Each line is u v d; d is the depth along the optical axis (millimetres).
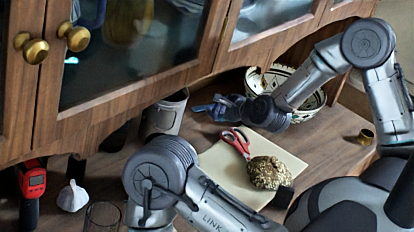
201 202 797
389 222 882
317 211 909
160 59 1068
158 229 830
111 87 911
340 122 1803
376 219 882
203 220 802
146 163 789
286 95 1114
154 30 1148
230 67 1201
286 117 1145
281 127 1147
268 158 1502
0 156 782
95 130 956
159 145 808
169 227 843
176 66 1014
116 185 1360
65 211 1261
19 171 1124
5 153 786
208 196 798
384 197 923
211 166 1493
